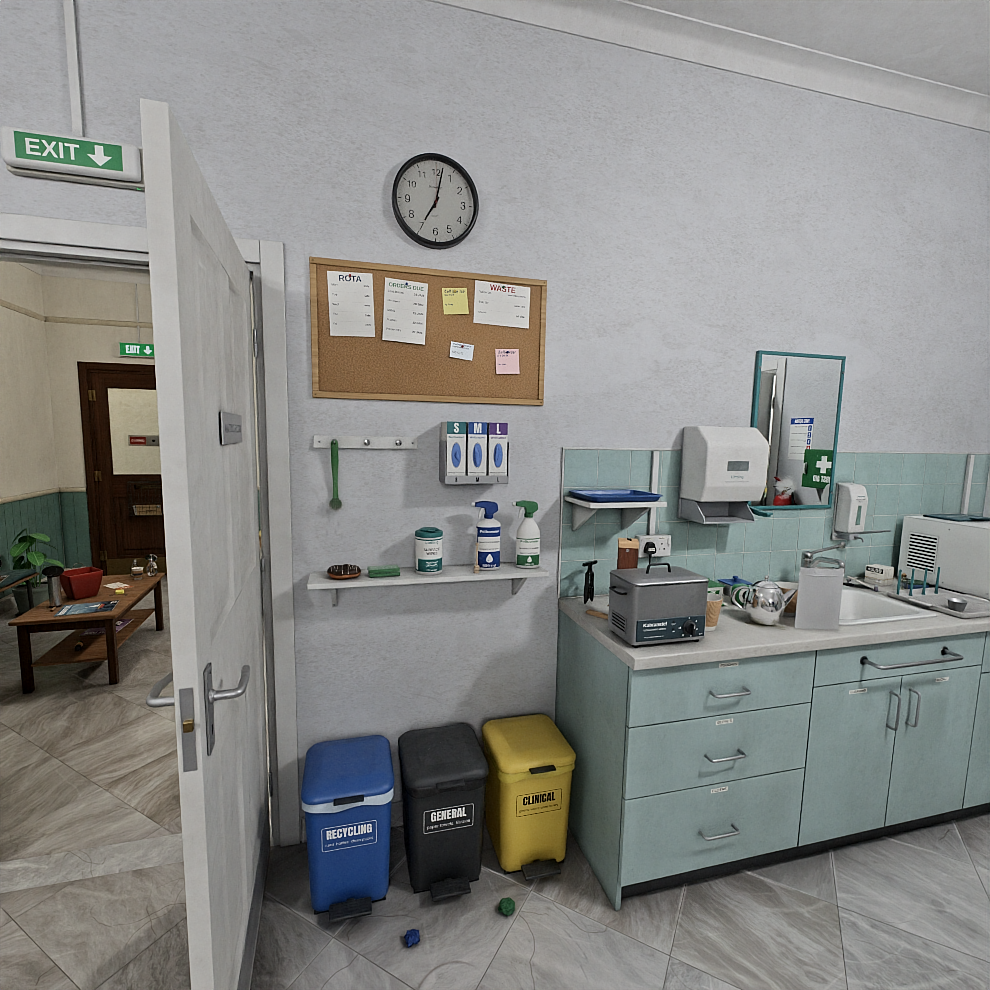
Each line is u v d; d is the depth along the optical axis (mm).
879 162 2289
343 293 1776
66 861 1866
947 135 2367
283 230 1716
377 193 1777
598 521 2132
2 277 4413
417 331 1851
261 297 1712
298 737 1930
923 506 2588
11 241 1535
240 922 1378
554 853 1871
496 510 1912
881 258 2353
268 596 1842
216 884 1061
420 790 1689
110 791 2231
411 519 1941
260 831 1712
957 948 1603
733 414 2250
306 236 1736
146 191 838
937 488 2598
